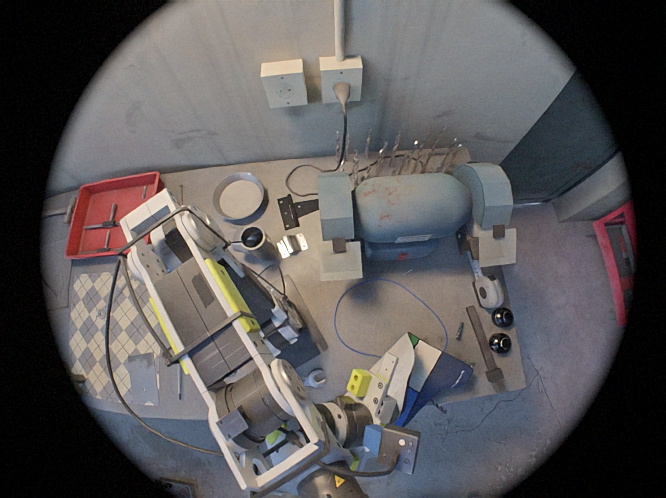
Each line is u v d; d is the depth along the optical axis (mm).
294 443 225
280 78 496
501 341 574
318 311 640
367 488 1188
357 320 632
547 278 1508
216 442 1264
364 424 308
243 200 726
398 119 687
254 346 227
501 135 765
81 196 714
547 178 1357
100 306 647
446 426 1276
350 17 426
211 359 224
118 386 582
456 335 607
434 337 616
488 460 1206
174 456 1231
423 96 615
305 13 413
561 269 1523
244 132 683
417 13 421
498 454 1213
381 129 720
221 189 730
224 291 240
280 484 182
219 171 772
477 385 579
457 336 604
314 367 600
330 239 486
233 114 619
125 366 598
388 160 773
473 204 512
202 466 1220
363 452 323
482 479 1173
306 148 771
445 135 759
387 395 358
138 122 592
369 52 497
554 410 1266
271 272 673
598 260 1534
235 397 210
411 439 262
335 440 226
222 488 1184
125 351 610
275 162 778
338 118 669
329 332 624
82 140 598
